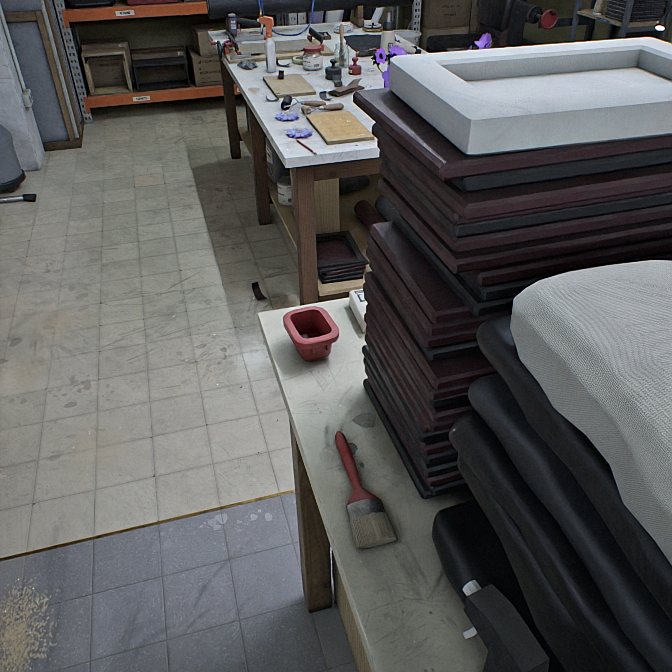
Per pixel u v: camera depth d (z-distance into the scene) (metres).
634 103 0.595
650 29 3.920
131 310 2.997
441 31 5.578
